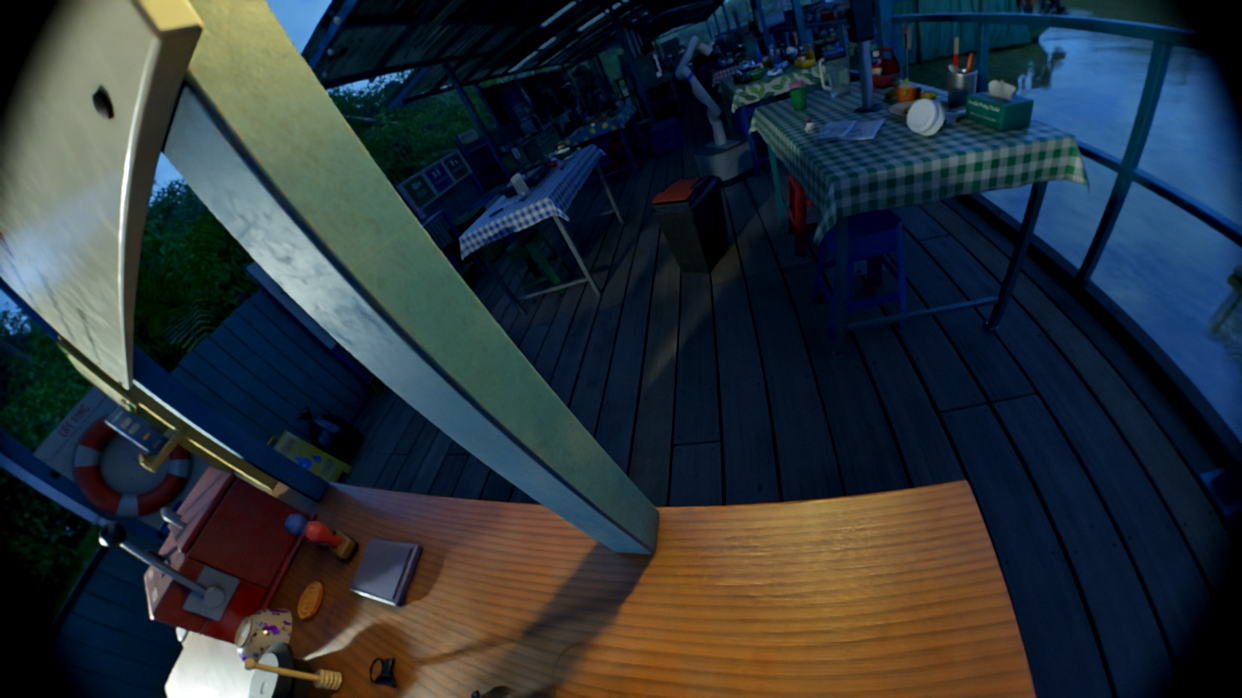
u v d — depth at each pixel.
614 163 4.100
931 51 5.171
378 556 0.362
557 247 3.305
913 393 1.021
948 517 0.195
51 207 0.065
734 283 1.833
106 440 0.983
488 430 0.142
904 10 4.826
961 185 0.697
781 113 1.378
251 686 0.236
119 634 0.802
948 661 0.140
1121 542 0.455
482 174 4.602
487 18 3.974
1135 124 0.507
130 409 0.573
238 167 0.064
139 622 0.911
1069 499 0.589
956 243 1.360
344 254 0.088
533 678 0.228
